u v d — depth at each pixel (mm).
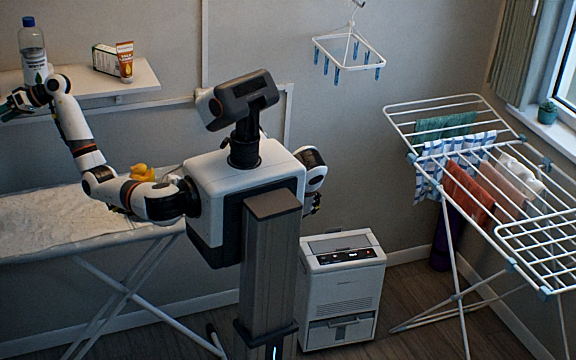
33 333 3136
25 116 2605
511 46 3071
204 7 2642
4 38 2432
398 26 3041
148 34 2625
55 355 3163
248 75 1881
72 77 2482
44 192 2592
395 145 3392
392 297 3622
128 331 3309
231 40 2769
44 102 2169
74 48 2544
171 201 1915
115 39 2586
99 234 2421
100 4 2499
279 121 3057
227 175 1931
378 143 3344
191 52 2729
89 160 2158
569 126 3072
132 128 2801
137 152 2865
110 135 2779
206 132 2943
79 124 2159
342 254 3070
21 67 2506
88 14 2500
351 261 3037
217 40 2746
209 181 1904
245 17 2741
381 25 3004
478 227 2560
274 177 1954
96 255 3050
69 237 2393
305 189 2200
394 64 3139
